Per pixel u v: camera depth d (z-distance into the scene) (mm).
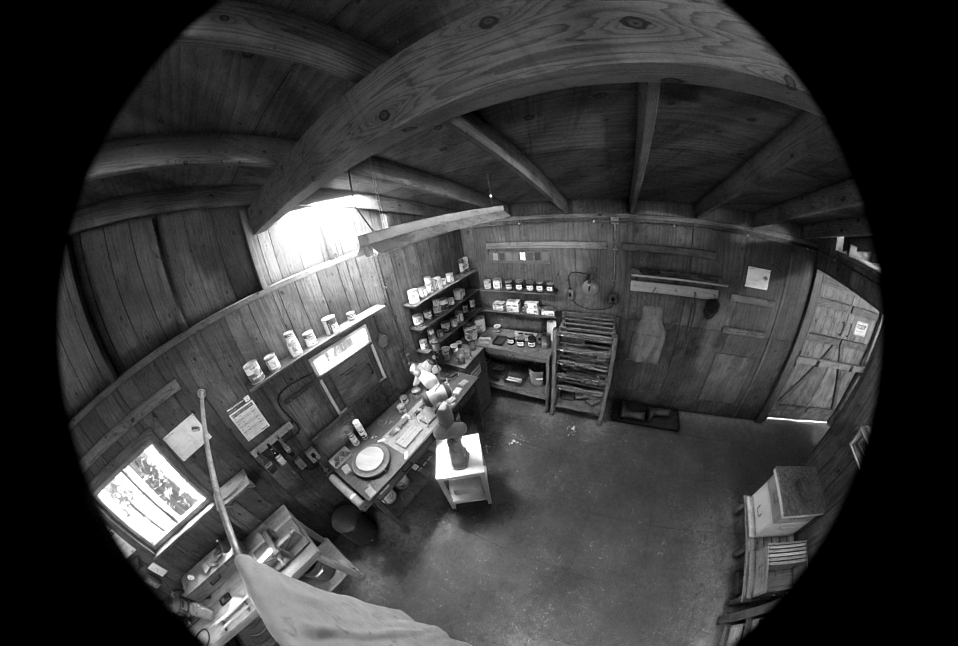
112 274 428
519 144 1090
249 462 1207
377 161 1162
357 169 1073
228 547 789
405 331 2496
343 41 299
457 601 1267
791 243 1029
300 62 269
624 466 2118
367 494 1515
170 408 763
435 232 1131
